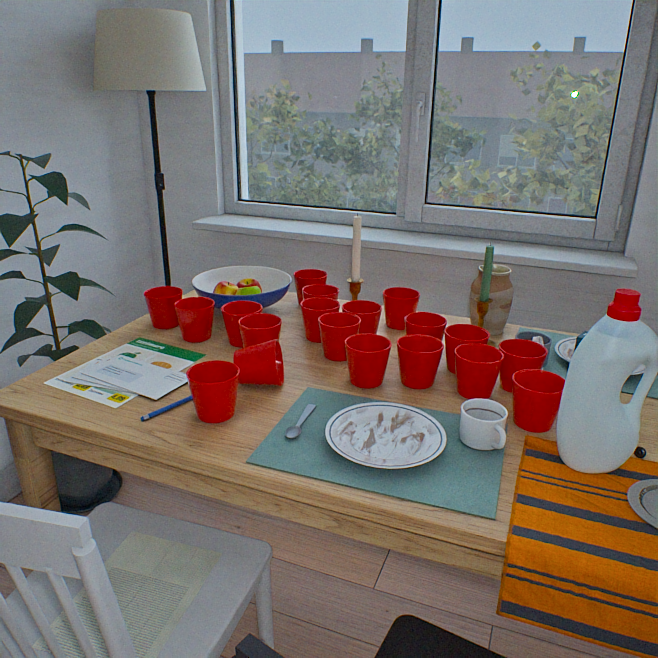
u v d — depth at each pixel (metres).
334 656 1.449
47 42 1.854
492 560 0.859
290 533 1.859
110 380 1.199
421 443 0.995
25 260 1.913
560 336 1.463
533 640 1.496
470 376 1.130
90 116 2.077
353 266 1.479
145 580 1.090
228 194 2.340
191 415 1.087
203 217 2.369
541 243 1.960
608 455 0.906
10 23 1.719
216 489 1.023
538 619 0.803
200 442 1.004
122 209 2.312
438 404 1.139
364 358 1.155
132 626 0.993
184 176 2.334
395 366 1.295
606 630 0.767
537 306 1.995
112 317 2.355
